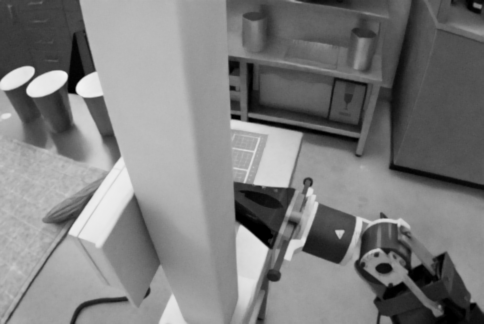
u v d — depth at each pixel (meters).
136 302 0.304
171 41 0.162
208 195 0.247
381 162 1.923
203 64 0.188
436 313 0.312
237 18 1.879
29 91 0.675
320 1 1.697
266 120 2.188
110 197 0.281
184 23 0.156
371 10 1.637
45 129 0.757
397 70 2.115
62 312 0.459
